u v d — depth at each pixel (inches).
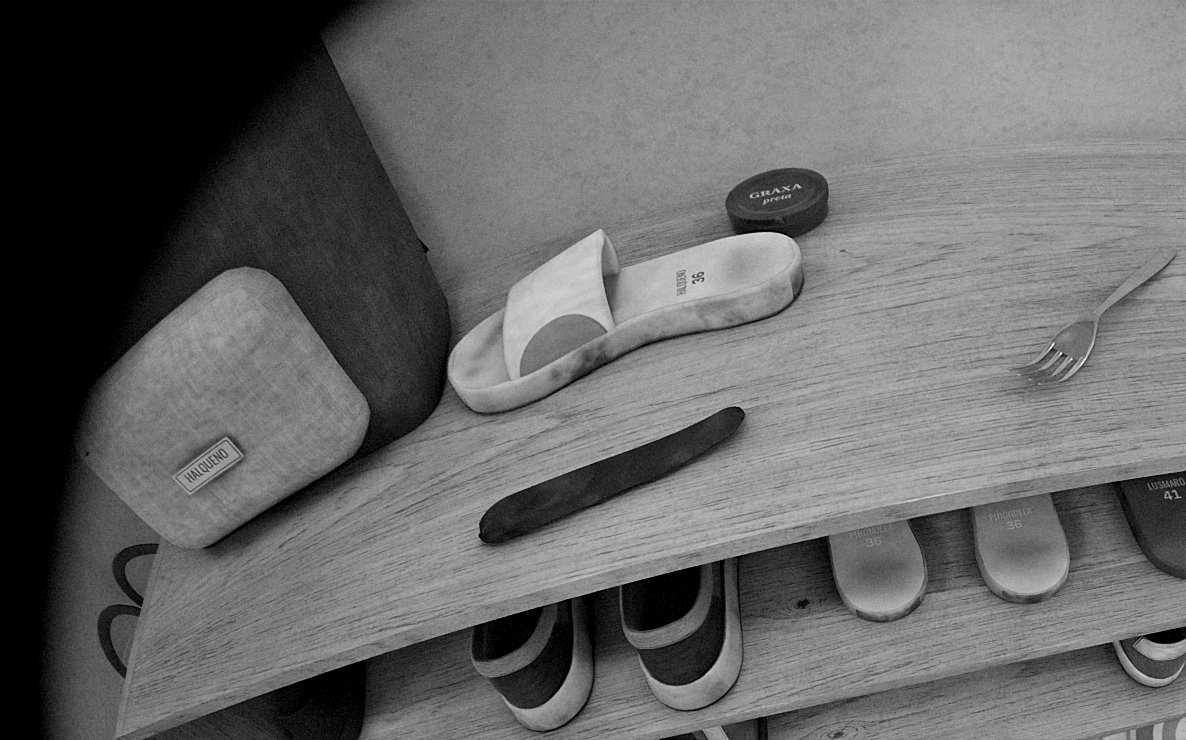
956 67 19.60
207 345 10.53
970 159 21.46
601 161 19.65
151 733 14.86
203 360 10.69
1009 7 17.70
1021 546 25.20
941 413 16.91
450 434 17.53
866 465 16.38
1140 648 31.27
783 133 20.70
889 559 25.12
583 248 15.86
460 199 18.82
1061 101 21.31
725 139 20.35
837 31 17.64
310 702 21.18
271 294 11.10
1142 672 32.44
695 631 21.36
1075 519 26.36
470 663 24.85
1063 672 33.94
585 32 15.27
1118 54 19.66
